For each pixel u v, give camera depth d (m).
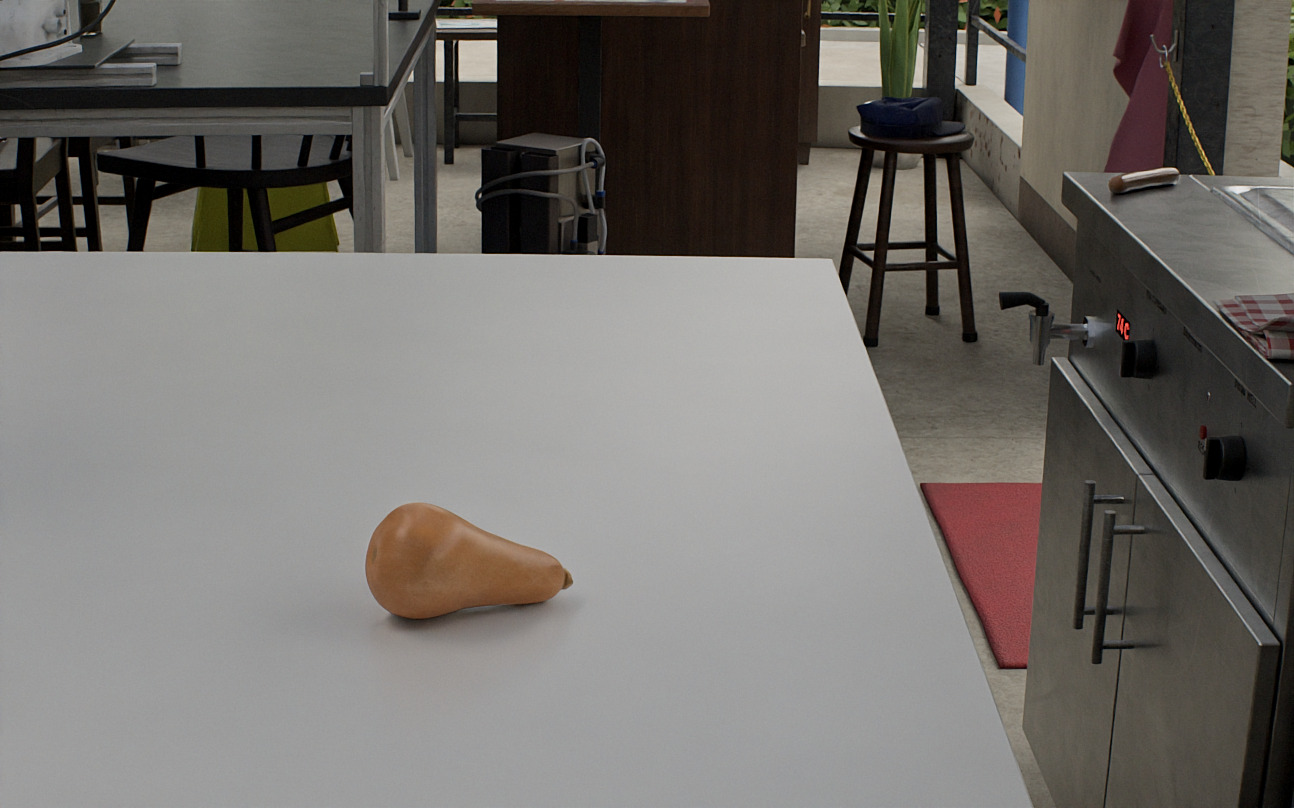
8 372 1.718
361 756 1.081
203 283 2.006
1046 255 5.999
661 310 1.933
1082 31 5.551
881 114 4.987
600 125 4.586
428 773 1.065
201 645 1.208
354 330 1.853
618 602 1.283
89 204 5.241
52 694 1.139
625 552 1.361
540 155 3.702
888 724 1.128
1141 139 4.628
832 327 1.888
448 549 1.219
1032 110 6.198
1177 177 2.527
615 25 4.522
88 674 1.165
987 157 6.906
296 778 1.055
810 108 7.105
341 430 1.588
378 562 1.223
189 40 3.556
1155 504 2.165
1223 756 1.910
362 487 1.469
